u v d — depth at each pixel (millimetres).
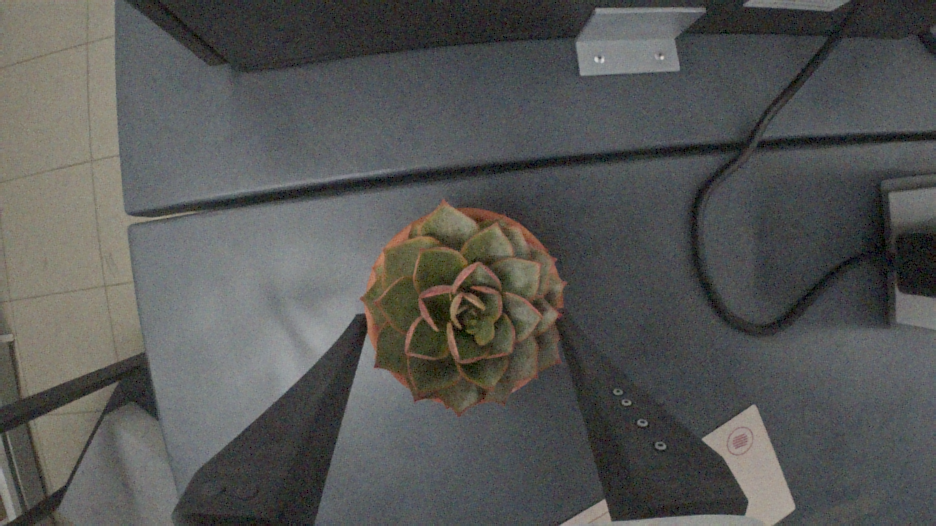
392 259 173
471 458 273
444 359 179
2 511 914
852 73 281
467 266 174
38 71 1013
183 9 170
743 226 279
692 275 278
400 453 269
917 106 287
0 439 932
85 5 1015
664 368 279
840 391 291
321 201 259
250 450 106
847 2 222
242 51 220
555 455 277
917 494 304
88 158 1040
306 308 261
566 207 270
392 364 174
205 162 252
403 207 262
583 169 269
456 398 180
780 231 281
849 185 284
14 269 1034
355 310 263
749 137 277
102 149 1042
